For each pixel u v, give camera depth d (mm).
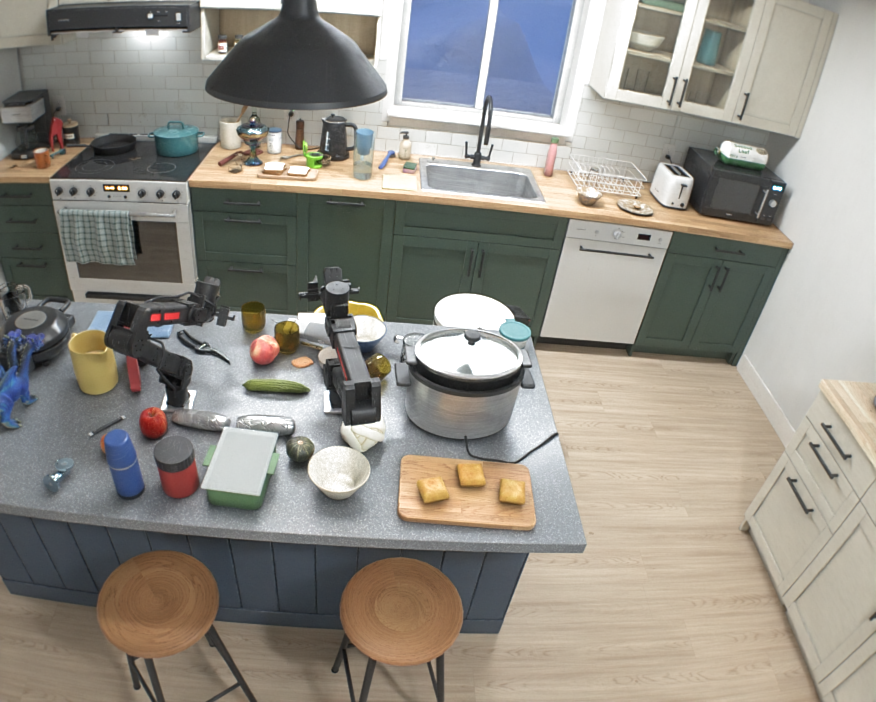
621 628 2301
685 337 3706
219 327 2018
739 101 3096
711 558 2611
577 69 3308
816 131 3064
